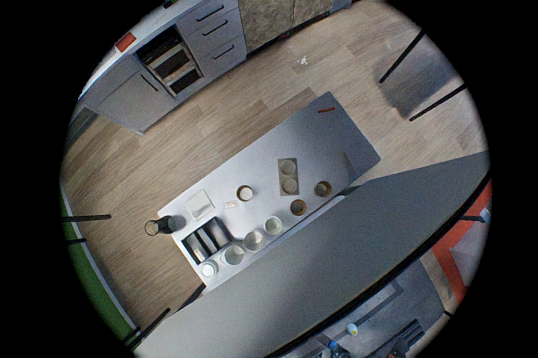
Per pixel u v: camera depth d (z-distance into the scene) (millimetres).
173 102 1836
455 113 1989
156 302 1836
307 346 1073
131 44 1082
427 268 1867
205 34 1363
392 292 1096
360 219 646
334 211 986
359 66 2016
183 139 1952
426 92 2002
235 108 1975
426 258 1875
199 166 1933
